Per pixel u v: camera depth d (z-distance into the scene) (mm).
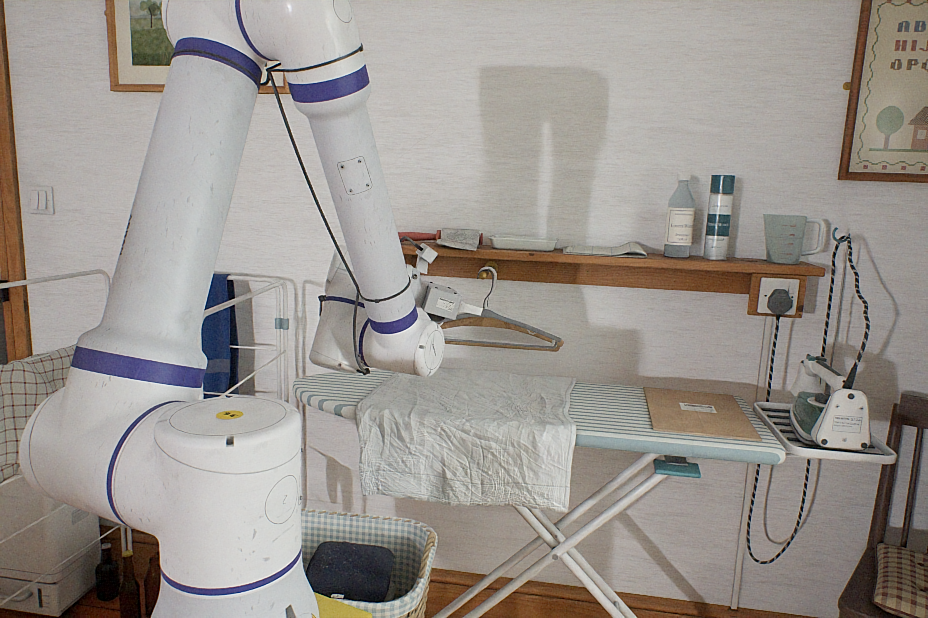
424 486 1393
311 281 1952
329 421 2020
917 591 1423
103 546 2067
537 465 1319
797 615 1878
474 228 1845
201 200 851
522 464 1325
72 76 1966
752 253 1735
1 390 1647
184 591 707
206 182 855
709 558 1896
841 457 1281
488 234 1842
